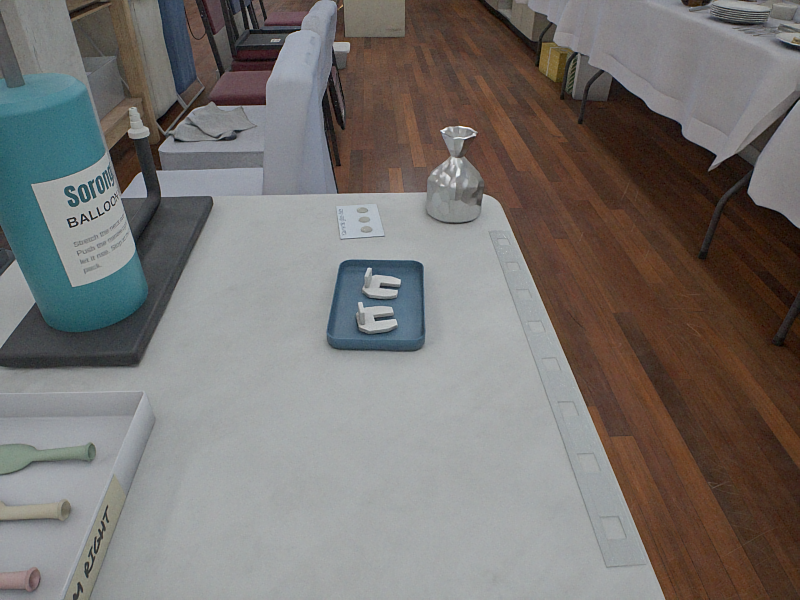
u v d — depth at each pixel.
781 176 1.411
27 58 1.274
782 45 1.547
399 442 0.396
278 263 0.583
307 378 0.447
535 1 3.715
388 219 0.662
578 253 2.011
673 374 1.509
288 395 0.432
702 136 1.798
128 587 0.309
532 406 0.425
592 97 3.504
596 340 1.622
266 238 0.625
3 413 0.399
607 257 1.992
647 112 3.345
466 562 0.325
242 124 1.732
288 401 0.427
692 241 2.092
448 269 0.577
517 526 0.344
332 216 0.667
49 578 0.307
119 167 2.607
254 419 0.412
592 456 0.387
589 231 2.143
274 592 0.309
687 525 1.142
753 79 1.560
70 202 0.405
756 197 1.470
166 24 3.061
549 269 1.924
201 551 0.328
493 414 0.418
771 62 1.478
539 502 0.358
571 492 0.364
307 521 0.345
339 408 0.422
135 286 0.483
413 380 0.447
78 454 0.366
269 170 1.058
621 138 2.971
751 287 1.849
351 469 0.377
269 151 1.036
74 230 0.416
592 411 1.400
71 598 0.283
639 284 1.856
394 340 0.465
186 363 0.460
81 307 0.451
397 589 0.312
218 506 0.353
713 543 1.108
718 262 1.974
